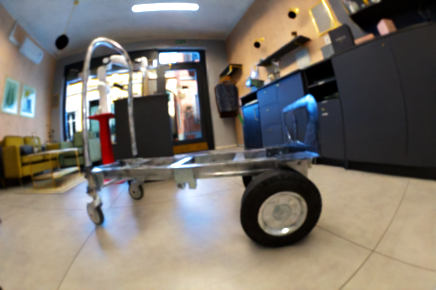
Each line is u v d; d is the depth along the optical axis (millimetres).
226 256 425
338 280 220
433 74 241
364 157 838
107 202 898
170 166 580
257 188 423
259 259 390
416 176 454
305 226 402
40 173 1872
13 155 834
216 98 3581
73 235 445
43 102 2081
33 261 164
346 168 1010
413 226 211
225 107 3540
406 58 402
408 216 270
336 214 517
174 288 292
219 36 3751
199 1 2334
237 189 1049
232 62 3667
